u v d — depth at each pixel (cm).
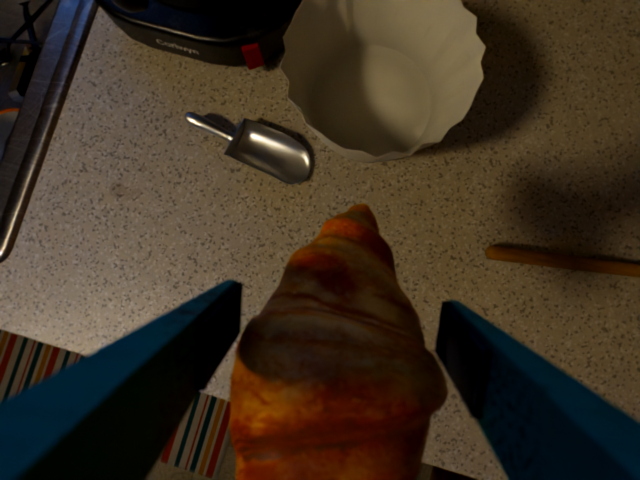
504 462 7.0
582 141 32.0
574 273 31.1
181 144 32.8
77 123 33.1
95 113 33.2
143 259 32.0
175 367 7.0
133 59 33.5
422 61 28.0
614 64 32.5
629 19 32.8
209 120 31.2
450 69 25.5
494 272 31.2
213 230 32.1
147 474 6.2
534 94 32.4
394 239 31.6
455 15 23.3
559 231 31.4
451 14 23.5
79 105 33.3
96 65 33.6
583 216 31.4
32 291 32.0
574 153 31.9
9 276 32.1
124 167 32.7
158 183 32.5
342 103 28.9
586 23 32.8
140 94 33.2
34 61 55.6
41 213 32.5
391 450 8.7
